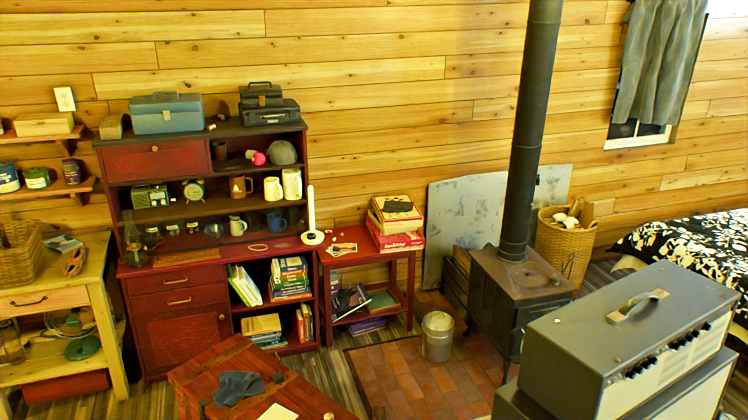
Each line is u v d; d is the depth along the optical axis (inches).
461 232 146.61
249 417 85.92
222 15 108.00
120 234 109.54
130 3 101.81
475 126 135.96
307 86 118.99
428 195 138.58
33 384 113.87
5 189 104.44
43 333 121.10
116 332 121.37
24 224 105.24
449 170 139.05
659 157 158.68
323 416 86.12
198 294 113.92
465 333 134.93
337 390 119.23
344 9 114.55
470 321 132.99
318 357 128.86
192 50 109.04
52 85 104.41
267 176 124.53
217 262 111.21
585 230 137.04
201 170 107.87
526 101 106.24
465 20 123.53
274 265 119.33
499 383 120.78
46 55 102.04
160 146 103.58
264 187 116.25
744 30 148.43
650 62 139.60
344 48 117.91
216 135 105.30
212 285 114.01
